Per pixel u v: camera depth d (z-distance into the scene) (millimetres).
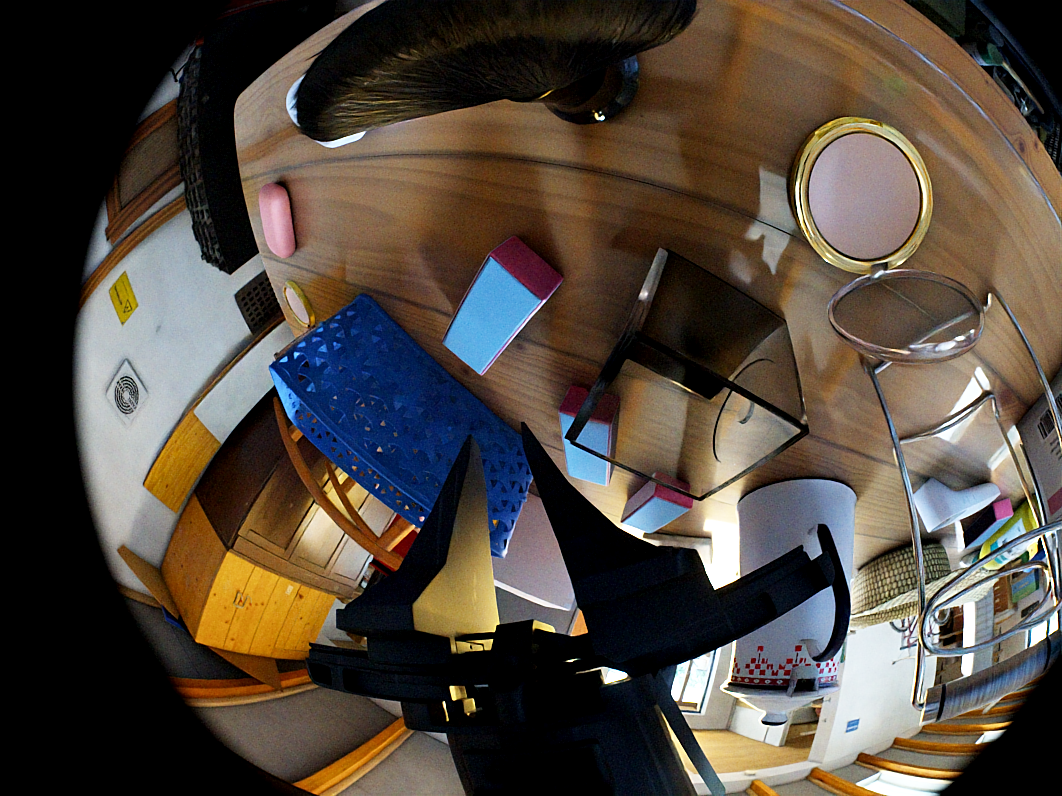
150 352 394
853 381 167
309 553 1286
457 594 74
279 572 992
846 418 187
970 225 78
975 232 78
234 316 963
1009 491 158
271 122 124
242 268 930
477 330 194
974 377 124
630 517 319
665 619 56
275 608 891
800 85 80
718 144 112
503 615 1128
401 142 141
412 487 222
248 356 1051
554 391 256
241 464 960
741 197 125
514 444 313
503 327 185
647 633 54
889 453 193
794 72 77
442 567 71
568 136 126
